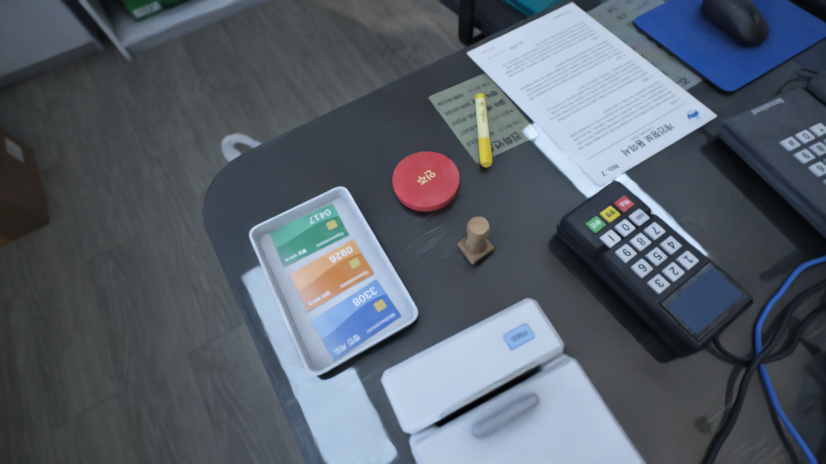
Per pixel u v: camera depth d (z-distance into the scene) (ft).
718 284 1.410
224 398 3.737
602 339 1.505
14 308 4.220
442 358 1.081
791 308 1.478
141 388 3.810
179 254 4.407
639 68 2.061
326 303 1.583
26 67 5.641
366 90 5.337
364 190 1.838
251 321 1.596
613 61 2.091
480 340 1.097
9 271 4.411
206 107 5.335
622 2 2.312
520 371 1.052
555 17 2.256
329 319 1.551
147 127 5.229
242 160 1.944
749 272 1.591
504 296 1.593
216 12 5.990
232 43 5.859
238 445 3.561
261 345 1.553
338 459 1.373
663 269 1.444
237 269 1.696
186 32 5.983
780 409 1.342
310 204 1.741
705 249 1.641
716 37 2.116
